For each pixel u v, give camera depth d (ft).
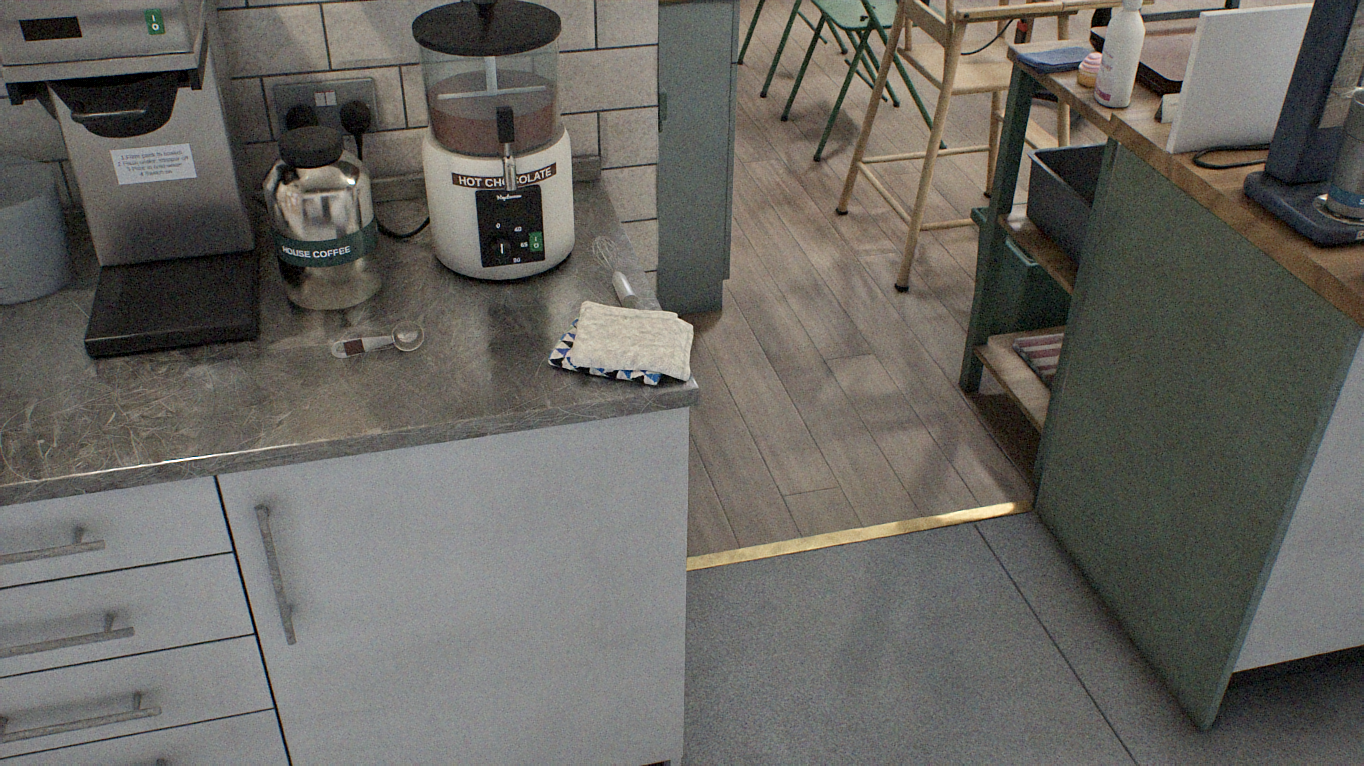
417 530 5.370
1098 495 8.200
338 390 5.146
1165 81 7.907
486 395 5.128
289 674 5.650
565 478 5.416
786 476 9.375
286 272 5.598
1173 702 7.629
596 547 5.689
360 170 5.491
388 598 5.545
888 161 12.600
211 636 5.410
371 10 6.027
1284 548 6.689
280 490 5.073
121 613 5.218
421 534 5.388
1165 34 8.747
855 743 7.350
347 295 5.632
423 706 5.984
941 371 10.544
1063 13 10.649
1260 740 7.399
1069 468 8.518
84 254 6.053
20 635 5.151
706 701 7.597
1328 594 7.036
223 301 5.522
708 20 9.741
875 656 7.910
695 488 9.249
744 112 15.033
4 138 5.930
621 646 6.098
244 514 5.095
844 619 8.171
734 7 9.742
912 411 10.070
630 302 5.678
